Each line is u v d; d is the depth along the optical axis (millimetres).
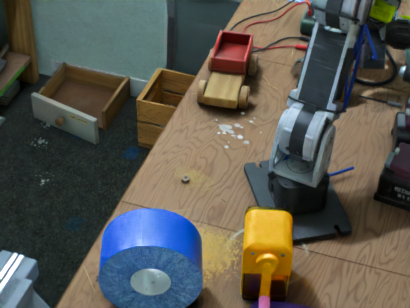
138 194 1371
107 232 1159
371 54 1530
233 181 1398
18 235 2532
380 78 1622
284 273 1165
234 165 1428
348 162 1438
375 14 1427
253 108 1544
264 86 1594
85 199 2654
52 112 2882
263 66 1643
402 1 1841
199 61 2819
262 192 1366
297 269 1257
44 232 2544
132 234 1117
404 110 1549
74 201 2647
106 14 2878
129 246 1103
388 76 1627
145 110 2741
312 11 1730
